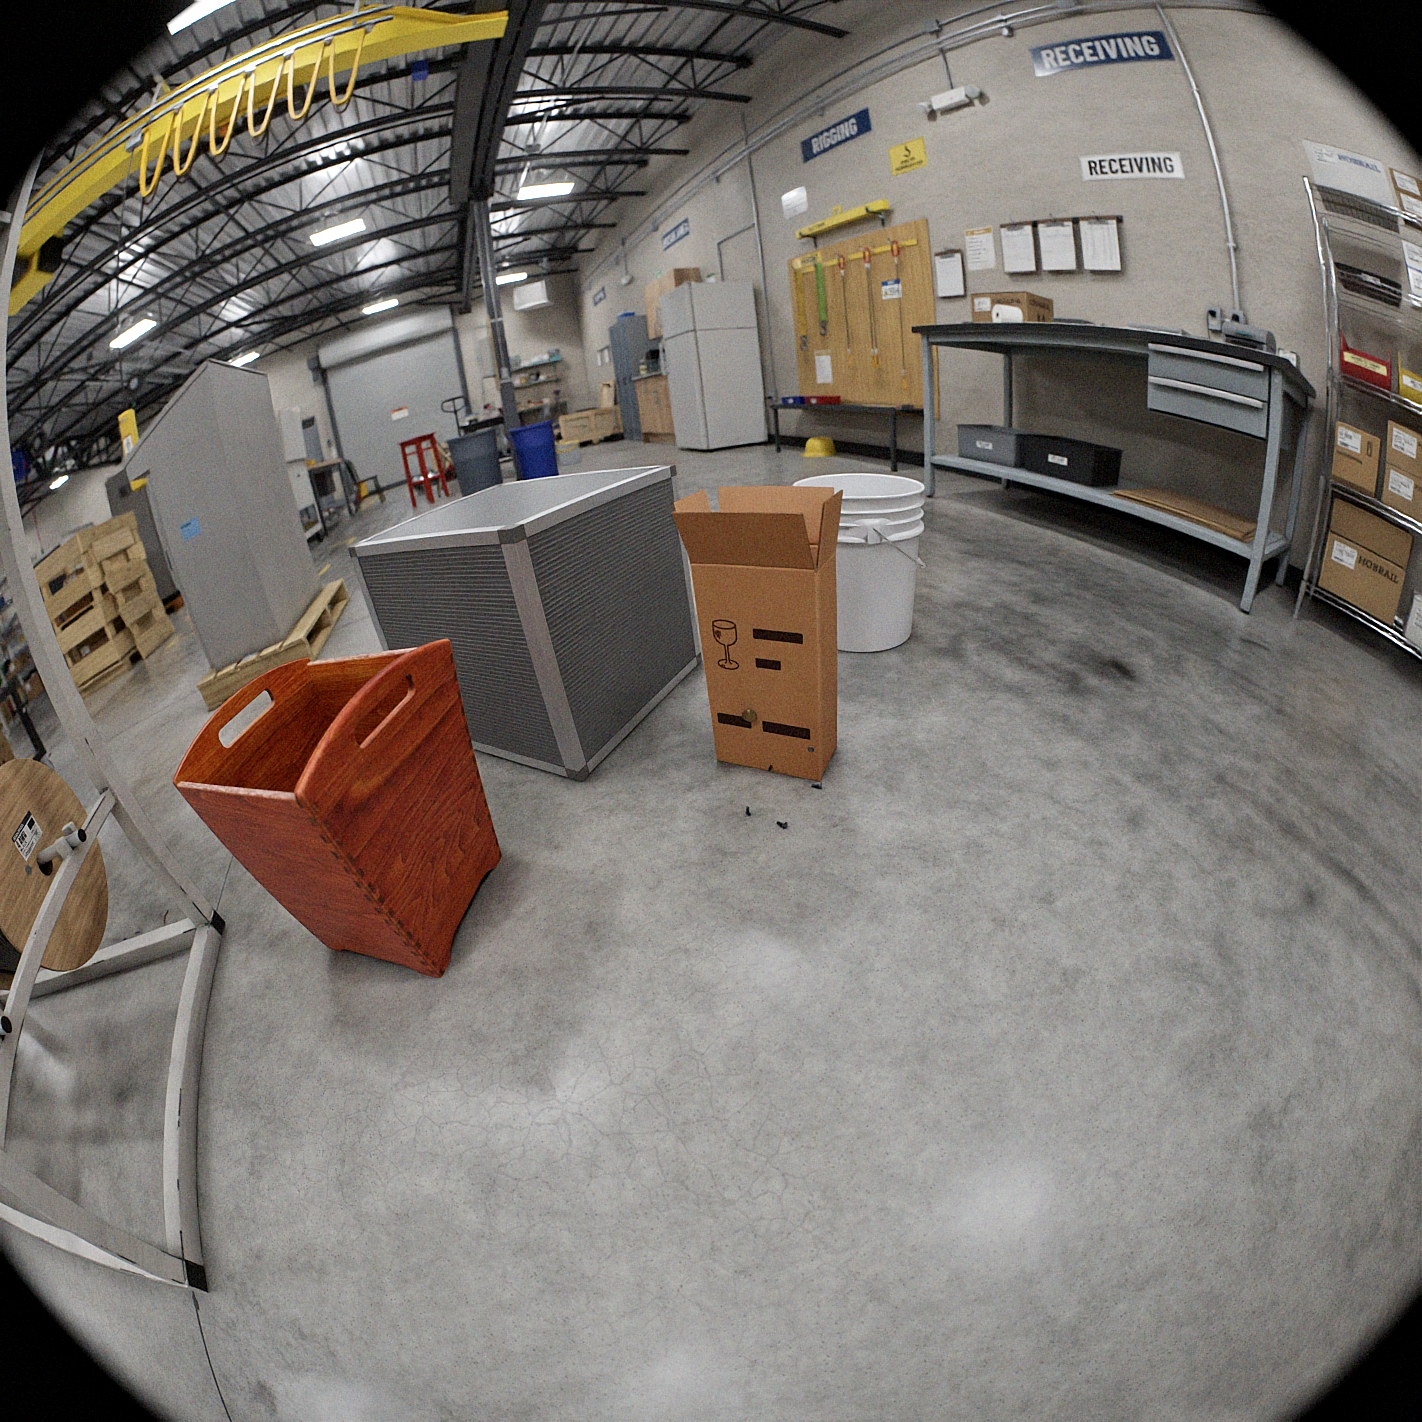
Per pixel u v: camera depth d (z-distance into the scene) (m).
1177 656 1.145
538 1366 0.249
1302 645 1.140
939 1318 0.276
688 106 3.397
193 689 1.783
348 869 0.487
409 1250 0.337
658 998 0.621
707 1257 0.362
